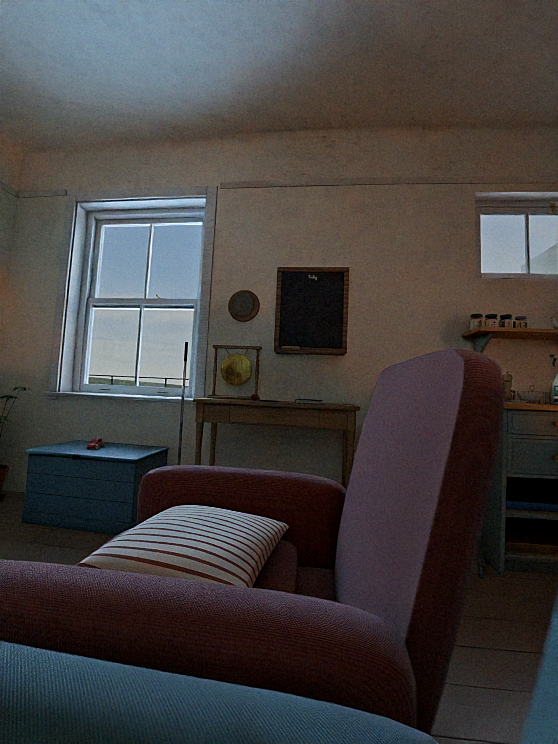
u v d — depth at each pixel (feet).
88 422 7.823
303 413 6.057
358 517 2.171
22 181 8.521
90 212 8.649
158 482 3.457
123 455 6.242
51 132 7.825
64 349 8.059
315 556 3.221
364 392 7.114
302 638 1.195
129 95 6.742
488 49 5.454
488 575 5.117
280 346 7.355
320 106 6.844
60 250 8.234
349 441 5.924
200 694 0.892
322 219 7.483
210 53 5.805
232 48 5.701
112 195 8.095
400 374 2.366
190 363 8.086
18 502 7.232
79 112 7.209
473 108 6.654
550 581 4.968
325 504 3.259
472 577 5.046
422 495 1.476
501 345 6.845
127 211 8.519
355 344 7.206
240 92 6.593
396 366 2.610
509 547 5.337
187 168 7.971
